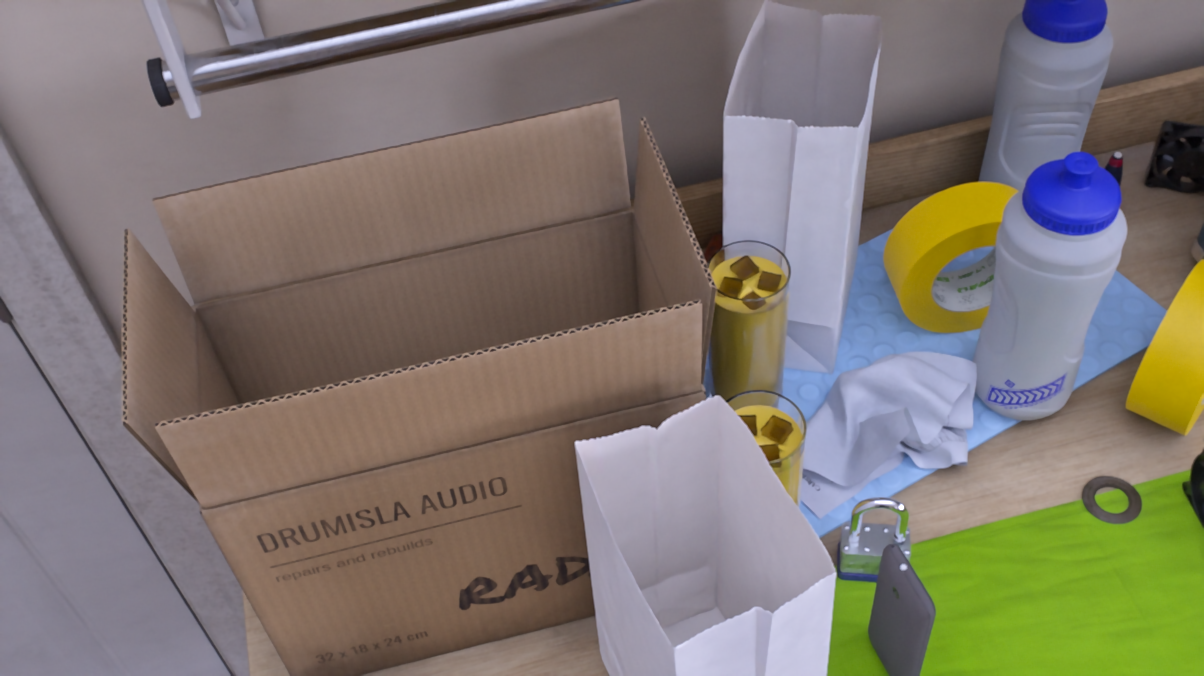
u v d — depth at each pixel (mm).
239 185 833
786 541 750
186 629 1530
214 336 908
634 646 772
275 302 898
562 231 914
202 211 838
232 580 1450
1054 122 1093
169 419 770
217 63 763
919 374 1040
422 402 740
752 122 931
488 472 810
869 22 1002
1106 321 1124
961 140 1204
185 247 852
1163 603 948
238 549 806
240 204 842
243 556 813
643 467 789
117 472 1282
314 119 1048
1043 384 1011
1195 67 1269
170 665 1577
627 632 777
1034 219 909
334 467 769
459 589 900
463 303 943
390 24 775
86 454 1267
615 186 899
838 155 932
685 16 1068
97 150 1017
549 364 741
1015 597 959
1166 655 921
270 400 708
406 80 1043
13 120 979
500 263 922
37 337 1128
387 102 1054
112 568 1409
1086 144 1253
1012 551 985
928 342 1123
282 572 835
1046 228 904
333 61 777
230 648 1563
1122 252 1181
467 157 859
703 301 764
